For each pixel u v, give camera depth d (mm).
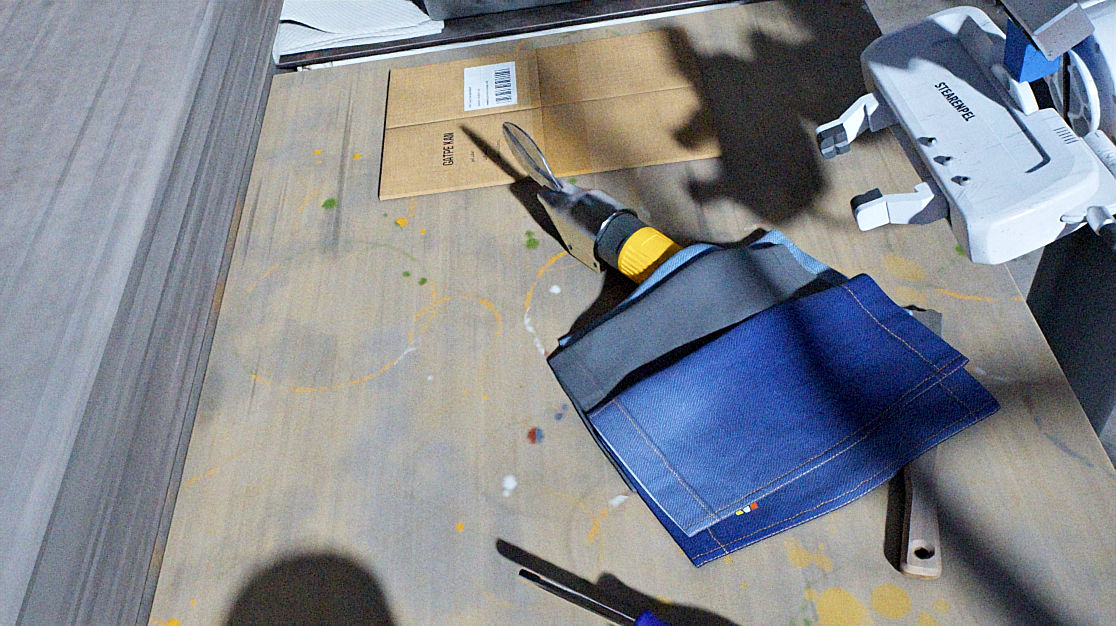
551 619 609
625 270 759
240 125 164
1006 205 568
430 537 663
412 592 638
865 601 582
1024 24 548
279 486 713
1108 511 593
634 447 668
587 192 782
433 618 623
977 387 649
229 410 771
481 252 841
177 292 130
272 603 650
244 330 828
